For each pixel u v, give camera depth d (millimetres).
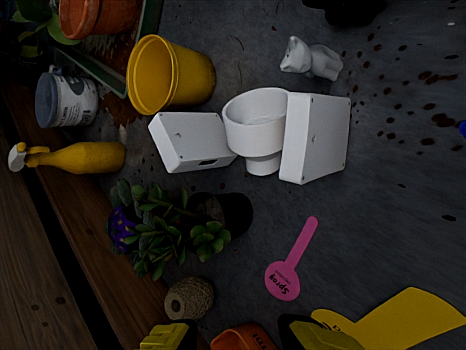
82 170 712
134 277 554
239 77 442
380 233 231
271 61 382
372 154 238
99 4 646
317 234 278
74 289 670
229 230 359
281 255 319
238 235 382
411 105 218
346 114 253
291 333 86
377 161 234
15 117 1130
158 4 620
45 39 1294
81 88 856
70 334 450
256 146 315
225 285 403
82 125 904
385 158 230
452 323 210
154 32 638
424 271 216
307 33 318
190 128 439
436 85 210
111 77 779
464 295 206
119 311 476
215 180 473
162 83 561
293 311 289
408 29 222
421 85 215
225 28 470
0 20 1739
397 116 224
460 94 203
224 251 425
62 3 772
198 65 473
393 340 229
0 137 1045
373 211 235
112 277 552
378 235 232
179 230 374
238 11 442
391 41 229
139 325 445
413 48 219
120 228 499
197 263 477
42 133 1054
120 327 442
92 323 571
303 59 248
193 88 468
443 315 212
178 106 485
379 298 233
